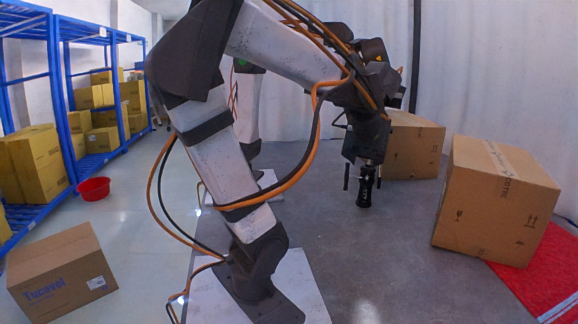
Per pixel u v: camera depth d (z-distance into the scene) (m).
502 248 0.414
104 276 1.104
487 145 0.583
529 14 0.578
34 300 0.780
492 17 0.747
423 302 0.373
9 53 1.841
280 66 0.288
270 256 0.340
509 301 0.330
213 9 0.198
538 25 0.557
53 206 1.740
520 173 0.397
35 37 2.055
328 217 0.653
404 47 1.265
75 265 0.967
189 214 2.017
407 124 0.817
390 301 0.386
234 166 0.289
